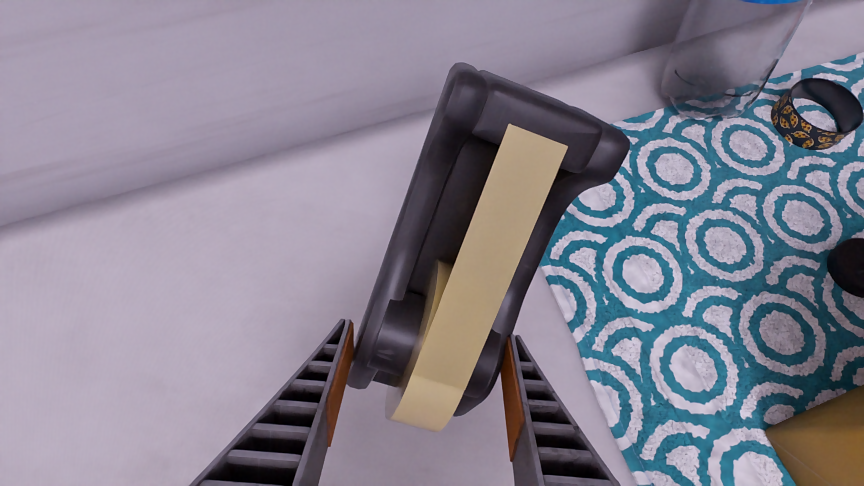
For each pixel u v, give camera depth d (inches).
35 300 13.91
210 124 15.40
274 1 12.44
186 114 14.70
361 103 17.04
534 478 4.99
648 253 14.93
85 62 12.11
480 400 7.34
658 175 16.16
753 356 13.68
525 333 13.92
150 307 13.92
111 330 13.61
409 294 7.10
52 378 13.03
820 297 14.49
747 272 14.76
